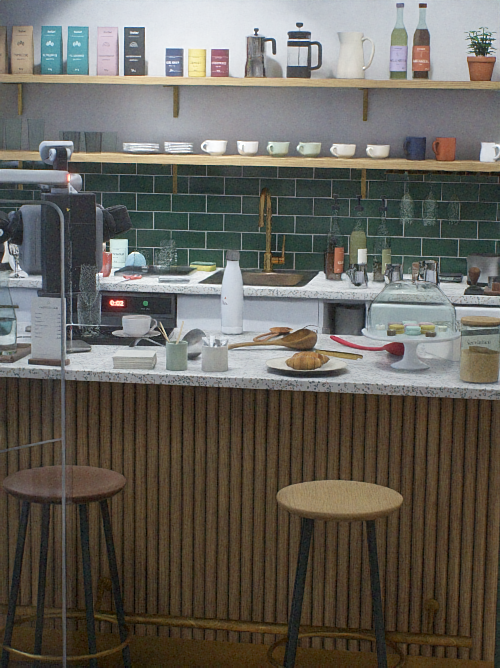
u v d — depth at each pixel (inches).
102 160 263.22
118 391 183.04
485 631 180.11
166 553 185.08
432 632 181.35
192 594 185.58
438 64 261.07
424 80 252.48
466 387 170.34
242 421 181.51
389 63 262.37
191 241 272.17
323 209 267.50
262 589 183.88
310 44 258.60
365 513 160.68
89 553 168.13
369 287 249.70
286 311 247.38
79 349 187.79
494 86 250.77
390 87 253.52
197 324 250.09
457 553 179.24
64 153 230.30
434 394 170.92
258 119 267.42
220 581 184.44
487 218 263.14
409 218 265.38
